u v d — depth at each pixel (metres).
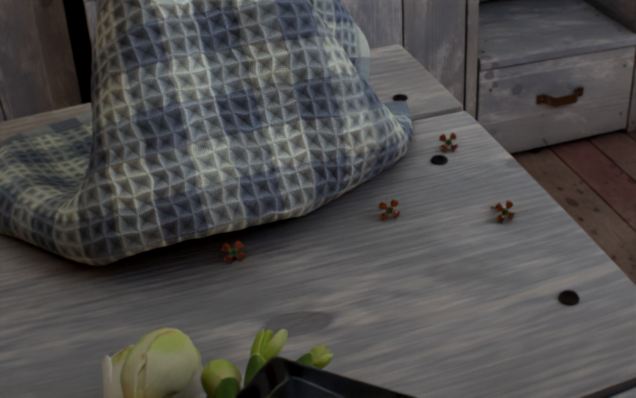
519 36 1.960
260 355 0.226
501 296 0.298
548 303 0.293
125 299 0.308
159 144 0.303
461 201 0.350
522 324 0.285
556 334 0.279
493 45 1.920
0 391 0.269
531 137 2.017
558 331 0.280
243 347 0.284
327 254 0.325
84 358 0.282
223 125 0.316
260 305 0.302
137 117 0.303
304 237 0.335
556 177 1.949
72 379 0.273
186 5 0.313
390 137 0.353
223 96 0.318
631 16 1.969
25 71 1.880
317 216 0.347
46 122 0.433
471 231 0.332
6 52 1.841
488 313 0.291
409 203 0.351
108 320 0.299
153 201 0.302
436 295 0.301
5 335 0.293
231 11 0.319
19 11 1.802
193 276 0.318
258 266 0.321
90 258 0.312
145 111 0.303
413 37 1.777
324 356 0.226
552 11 2.092
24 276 0.323
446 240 0.328
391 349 0.279
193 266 0.323
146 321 0.297
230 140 0.316
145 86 0.304
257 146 0.320
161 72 0.306
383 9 1.722
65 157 0.390
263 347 0.230
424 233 0.333
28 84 1.899
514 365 0.269
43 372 0.277
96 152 0.306
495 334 0.282
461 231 0.333
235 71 0.320
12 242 0.343
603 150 2.042
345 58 0.338
